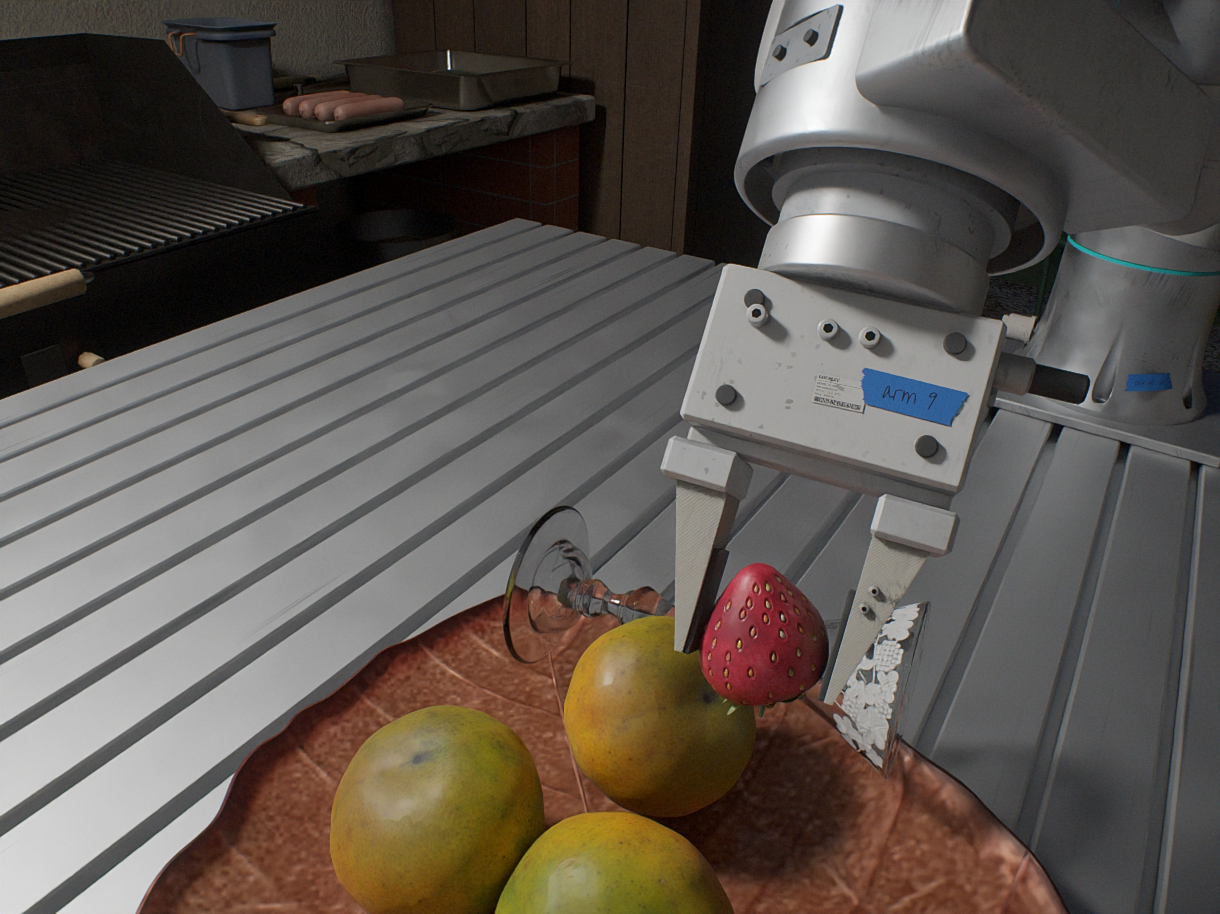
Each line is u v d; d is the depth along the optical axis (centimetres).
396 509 56.3
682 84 167.5
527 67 174.2
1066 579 51.8
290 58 182.9
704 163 179.0
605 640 35.2
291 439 63.7
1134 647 46.7
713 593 26.4
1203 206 34.5
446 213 193.9
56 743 38.9
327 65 191.3
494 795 29.0
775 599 24.4
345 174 127.6
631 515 56.5
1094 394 69.5
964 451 22.8
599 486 59.4
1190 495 62.8
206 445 63.0
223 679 43.9
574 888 25.3
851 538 55.0
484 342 80.1
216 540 53.6
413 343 79.4
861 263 22.9
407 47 200.8
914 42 19.7
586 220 193.2
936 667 45.1
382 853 28.1
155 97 116.0
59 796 37.5
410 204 198.9
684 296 92.2
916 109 21.4
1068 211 24.1
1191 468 66.3
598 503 57.6
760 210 29.0
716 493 25.3
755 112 25.4
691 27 161.7
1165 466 64.0
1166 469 63.6
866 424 23.6
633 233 187.8
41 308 81.9
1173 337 65.8
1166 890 34.1
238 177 112.9
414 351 78.9
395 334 81.2
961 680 44.5
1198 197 34.2
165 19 158.1
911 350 23.5
